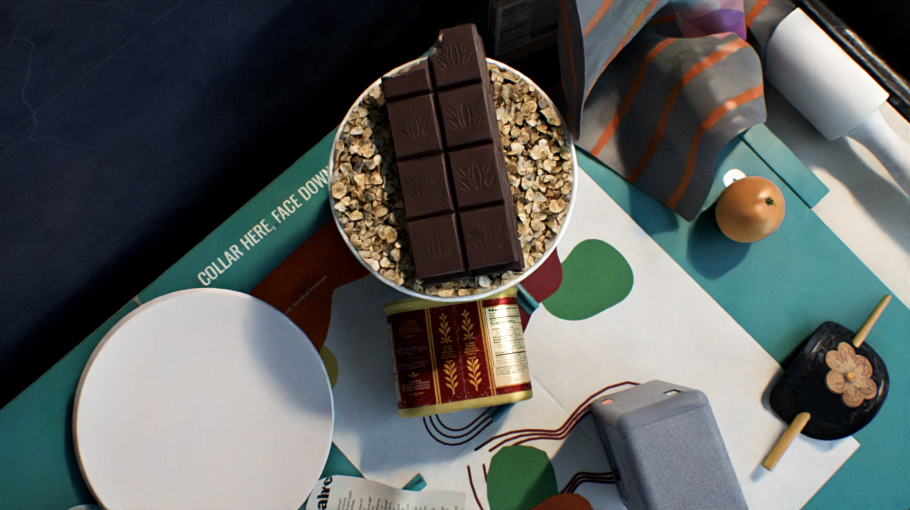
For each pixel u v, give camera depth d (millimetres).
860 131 480
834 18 569
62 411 476
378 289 485
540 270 486
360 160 374
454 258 354
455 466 467
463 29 354
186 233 524
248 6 352
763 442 466
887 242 501
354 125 378
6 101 286
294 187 497
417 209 357
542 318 481
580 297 482
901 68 638
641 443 374
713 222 490
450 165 355
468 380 416
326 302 484
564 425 470
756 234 449
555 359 476
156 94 356
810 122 501
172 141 404
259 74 414
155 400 463
